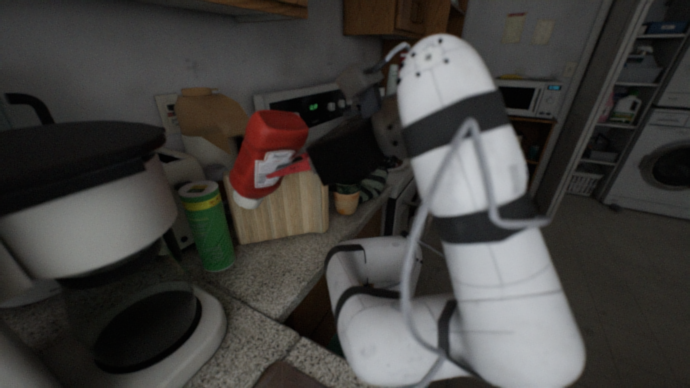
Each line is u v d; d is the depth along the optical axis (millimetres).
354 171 288
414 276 466
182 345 372
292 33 1188
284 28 1140
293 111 1206
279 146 350
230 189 555
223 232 524
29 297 458
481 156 177
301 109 1253
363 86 265
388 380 246
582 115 2035
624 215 2461
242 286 514
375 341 249
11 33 524
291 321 573
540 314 184
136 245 276
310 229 663
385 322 259
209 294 453
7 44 523
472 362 226
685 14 2080
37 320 447
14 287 226
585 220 2384
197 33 831
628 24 1664
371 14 1419
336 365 385
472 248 213
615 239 2141
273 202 598
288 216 627
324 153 289
